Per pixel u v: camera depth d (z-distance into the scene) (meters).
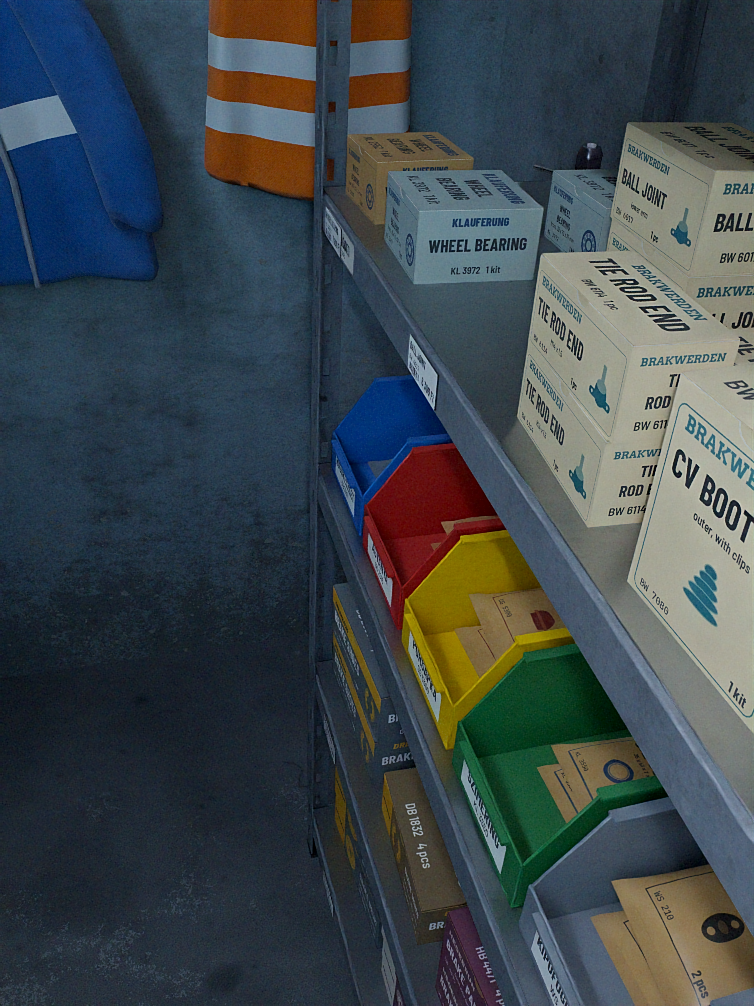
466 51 1.507
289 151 1.417
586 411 0.532
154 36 1.374
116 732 1.887
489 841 0.765
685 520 0.446
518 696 0.814
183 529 1.894
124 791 1.772
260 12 1.308
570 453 0.557
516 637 0.805
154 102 1.426
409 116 1.471
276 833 1.718
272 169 1.433
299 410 1.809
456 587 0.948
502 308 0.786
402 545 1.097
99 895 1.595
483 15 1.481
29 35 1.210
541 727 0.848
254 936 1.552
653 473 0.529
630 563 0.517
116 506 1.821
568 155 1.349
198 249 1.577
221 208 1.548
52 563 1.856
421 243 0.797
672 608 0.468
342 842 1.597
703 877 0.686
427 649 0.884
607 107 1.228
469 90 1.545
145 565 1.919
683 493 0.445
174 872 1.640
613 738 0.877
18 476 1.727
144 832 1.702
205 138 1.407
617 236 0.760
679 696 0.437
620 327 0.489
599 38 1.225
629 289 0.532
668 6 1.017
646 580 0.486
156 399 1.715
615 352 0.492
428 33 1.475
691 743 0.416
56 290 1.551
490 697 0.804
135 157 1.294
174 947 1.528
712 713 0.429
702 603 0.443
